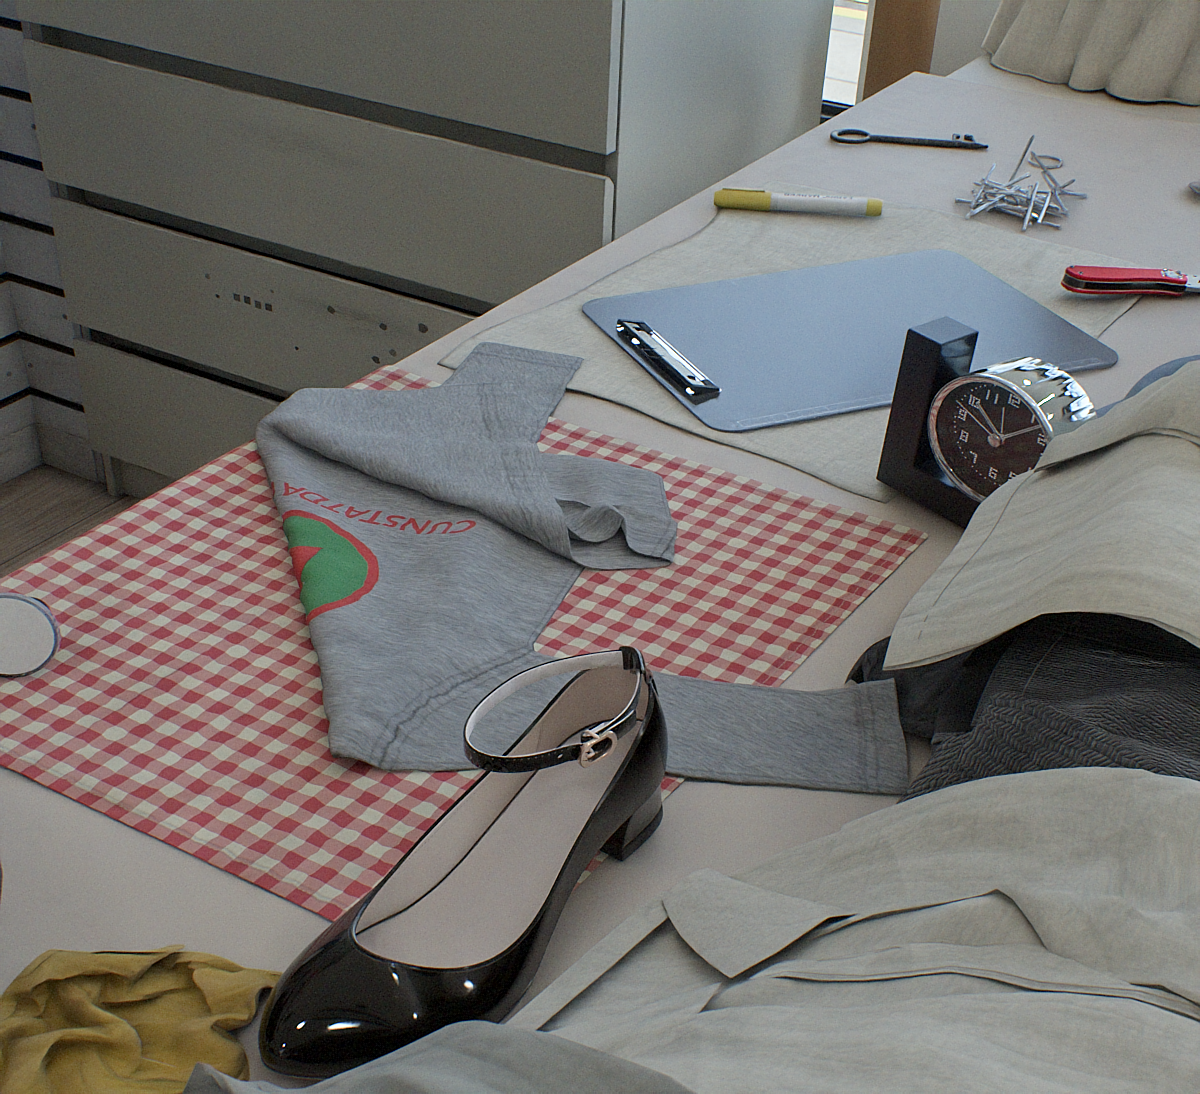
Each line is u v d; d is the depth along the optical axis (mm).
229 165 2090
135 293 2298
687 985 658
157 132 2123
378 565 1026
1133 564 748
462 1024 537
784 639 987
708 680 951
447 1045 525
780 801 873
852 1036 535
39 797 861
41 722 908
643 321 1312
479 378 1238
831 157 1635
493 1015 739
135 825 845
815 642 985
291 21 1928
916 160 1634
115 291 2316
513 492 1075
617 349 1288
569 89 1789
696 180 1988
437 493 1077
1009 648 818
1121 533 768
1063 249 1463
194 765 883
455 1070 503
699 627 995
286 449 1124
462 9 1805
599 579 1032
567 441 1170
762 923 678
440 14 1822
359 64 1910
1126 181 1601
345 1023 708
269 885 812
